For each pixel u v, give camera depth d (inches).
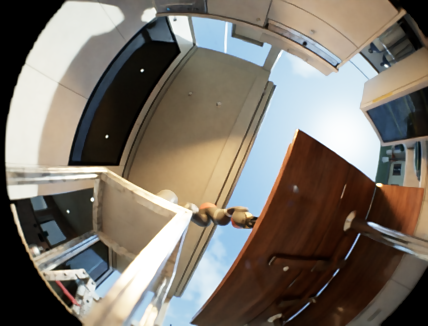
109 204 16.06
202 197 70.43
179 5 22.89
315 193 17.95
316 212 17.81
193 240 68.06
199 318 14.19
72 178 8.97
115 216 16.01
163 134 70.72
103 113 61.80
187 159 70.81
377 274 7.15
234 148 73.44
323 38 21.38
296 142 18.09
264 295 16.08
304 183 17.85
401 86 10.83
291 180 17.69
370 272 9.12
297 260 15.98
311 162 18.15
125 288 2.97
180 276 64.73
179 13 26.25
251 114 75.47
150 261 6.24
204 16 27.23
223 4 21.86
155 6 22.08
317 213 17.82
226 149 73.11
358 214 18.07
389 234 7.84
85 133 59.49
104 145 60.75
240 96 75.33
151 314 5.88
